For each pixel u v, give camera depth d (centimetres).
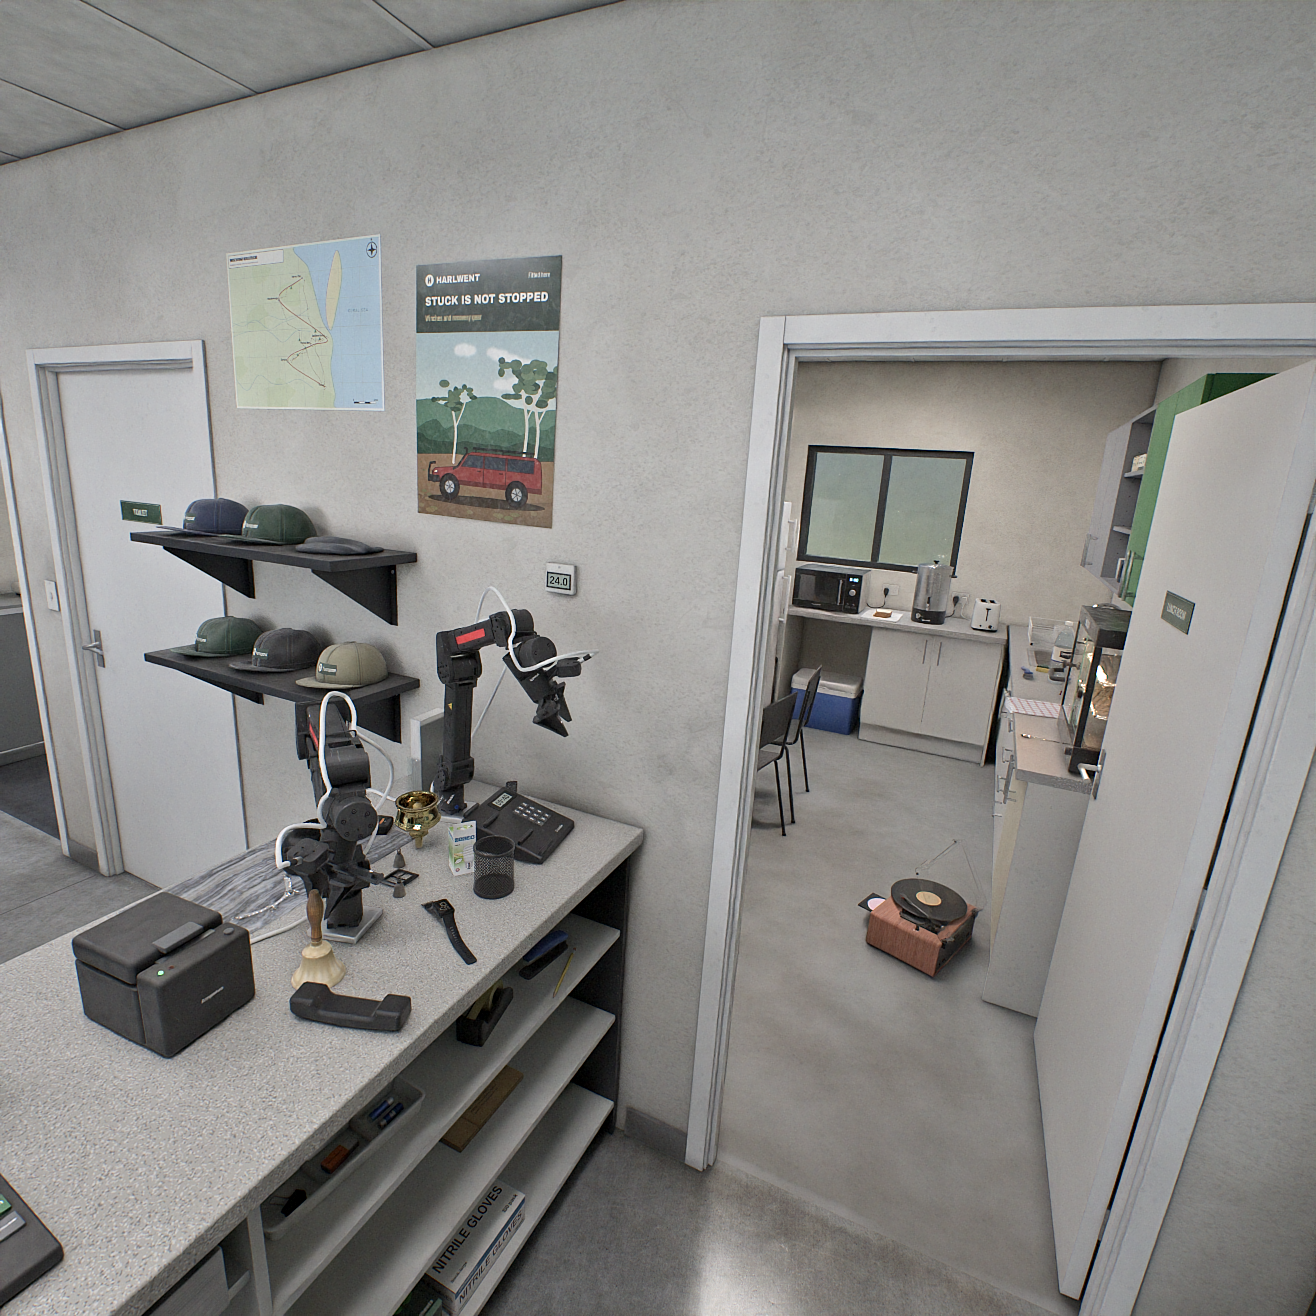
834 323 132.1
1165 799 150.2
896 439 519.0
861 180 126.4
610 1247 166.9
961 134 118.5
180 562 242.1
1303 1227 128.3
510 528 174.1
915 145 121.7
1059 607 494.7
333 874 122.1
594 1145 192.8
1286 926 120.6
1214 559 144.3
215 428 213.8
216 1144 86.6
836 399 531.4
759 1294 158.8
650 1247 167.5
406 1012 106.9
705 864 169.0
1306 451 114.4
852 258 129.6
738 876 167.8
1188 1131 132.8
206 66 169.5
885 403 517.3
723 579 152.9
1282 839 117.6
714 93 134.1
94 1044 99.9
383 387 182.6
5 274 246.9
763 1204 179.4
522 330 161.7
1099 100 109.7
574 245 152.4
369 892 140.4
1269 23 99.5
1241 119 103.0
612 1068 191.0
